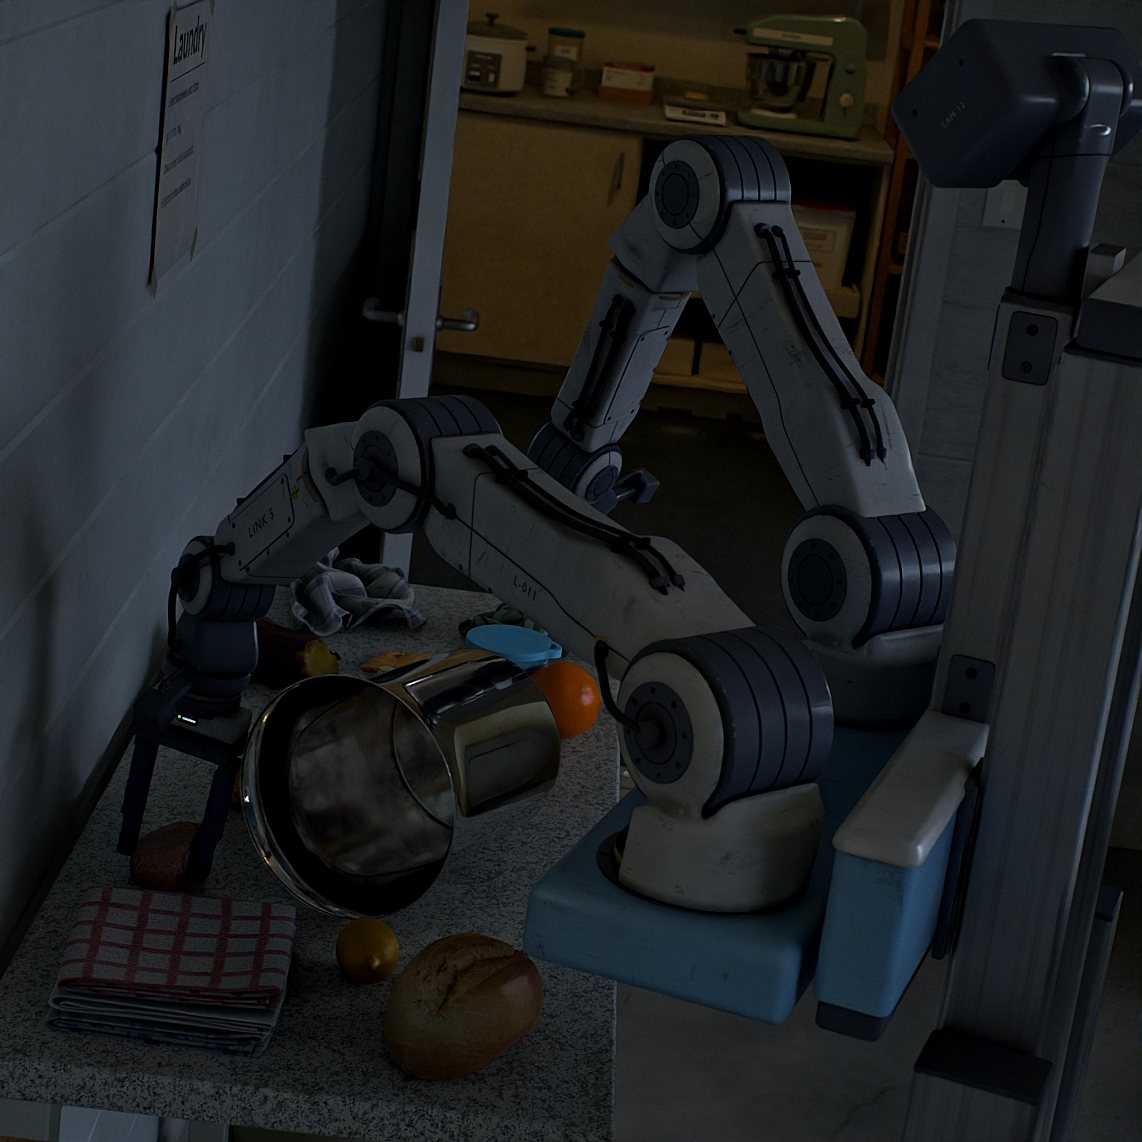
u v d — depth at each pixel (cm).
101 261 193.5
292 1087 168.3
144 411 222.2
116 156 194.5
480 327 739.5
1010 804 148.9
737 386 747.7
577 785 226.8
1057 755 147.2
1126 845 460.2
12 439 170.9
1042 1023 151.9
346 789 207.3
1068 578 144.4
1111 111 148.6
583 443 203.3
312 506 174.4
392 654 252.4
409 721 214.0
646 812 143.7
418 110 422.5
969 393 436.9
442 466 161.7
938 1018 154.6
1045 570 144.7
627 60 773.2
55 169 172.9
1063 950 171.3
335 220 371.8
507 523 157.0
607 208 728.4
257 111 271.9
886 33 769.6
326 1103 167.7
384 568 271.1
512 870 207.0
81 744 210.8
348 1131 168.3
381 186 427.6
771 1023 141.6
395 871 201.3
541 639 240.9
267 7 269.9
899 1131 347.8
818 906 147.1
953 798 146.1
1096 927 174.5
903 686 177.1
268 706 194.3
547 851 211.7
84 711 210.3
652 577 148.5
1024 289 151.3
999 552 155.4
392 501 164.3
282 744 198.3
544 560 154.3
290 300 325.7
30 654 184.7
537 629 256.0
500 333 739.9
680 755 142.1
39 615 186.2
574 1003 185.3
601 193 727.1
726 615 148.7
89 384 194.6
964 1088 148.1
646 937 142.9
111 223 195.7
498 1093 171.0
